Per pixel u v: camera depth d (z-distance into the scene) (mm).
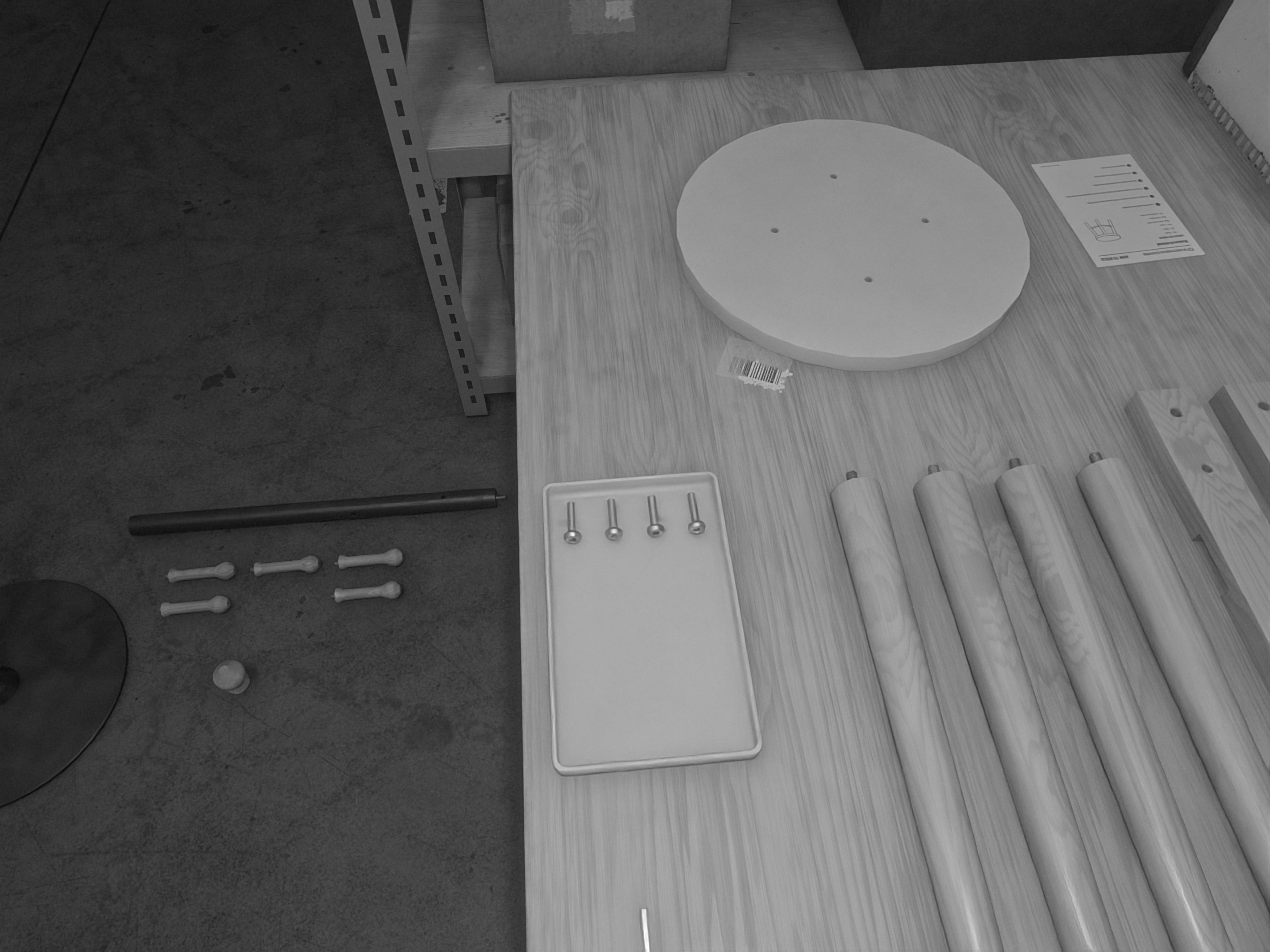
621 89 942
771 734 555
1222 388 684
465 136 1053
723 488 658
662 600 604
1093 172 860
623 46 1086
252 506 1347
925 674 547
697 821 526
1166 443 652
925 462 670
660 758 532
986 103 925
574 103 929
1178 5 1047
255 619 1272
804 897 503
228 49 2093
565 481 662
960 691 570
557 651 583
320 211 1767
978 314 731
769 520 642
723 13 1063
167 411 1485
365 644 1249
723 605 601
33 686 1206
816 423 691
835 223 795
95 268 1679
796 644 589
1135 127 900
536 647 588
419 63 1139
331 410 1484
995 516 643
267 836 1106
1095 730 539
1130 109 917
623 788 537
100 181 1823
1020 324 749
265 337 1578
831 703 566
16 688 1202
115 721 1189
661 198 843
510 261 1333
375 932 1046
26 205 1782
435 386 1512
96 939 1043
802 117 913
